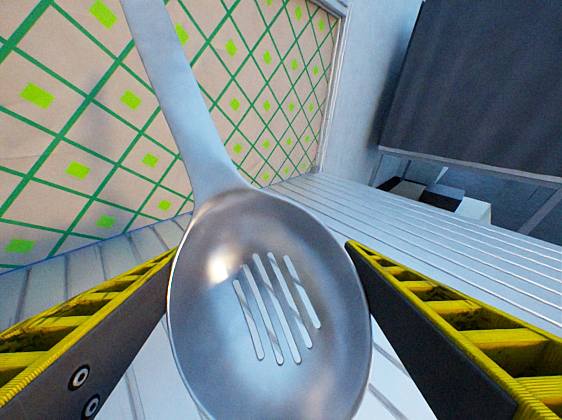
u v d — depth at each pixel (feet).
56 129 1.115
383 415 0.732
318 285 0.304
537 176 3.650
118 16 1.112
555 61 3.114
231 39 1.583
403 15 4.568
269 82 2.005
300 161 2.965
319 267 0.302
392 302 0.188
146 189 1.579
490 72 3.607
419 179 9.963
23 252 1.221
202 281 0.290
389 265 0.238
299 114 2.525
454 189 7.428
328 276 0.292
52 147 1.132
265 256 0.334
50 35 0.980
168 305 0.235
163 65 0.300
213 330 0.275
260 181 2.507
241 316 0.304
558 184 3.527
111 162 1.351
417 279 0.206
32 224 1.200
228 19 1.511
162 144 1.531
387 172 9.384
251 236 0.327
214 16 1.438
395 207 2.283
